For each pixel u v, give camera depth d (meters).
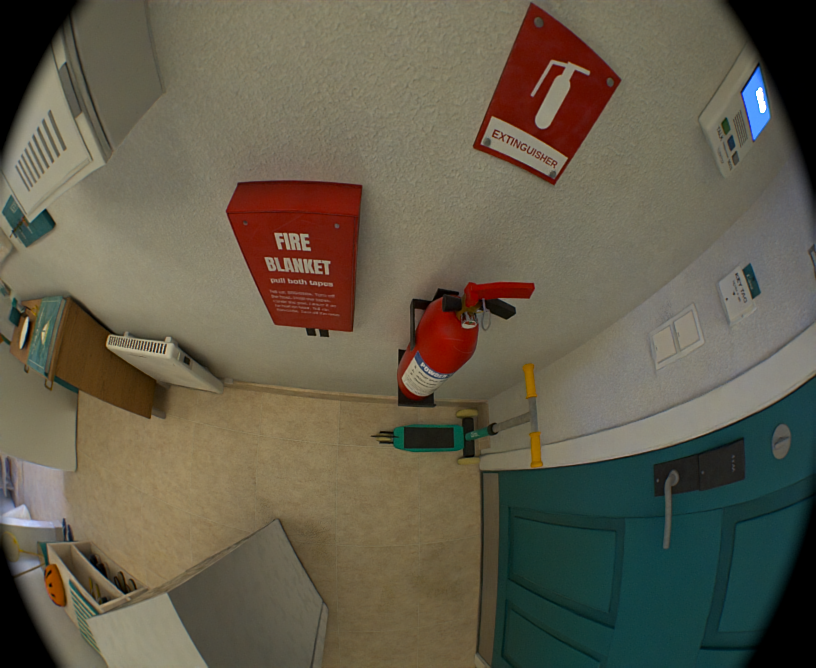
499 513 1.032
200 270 0.377
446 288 0.461
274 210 0.244
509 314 0.383
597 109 0.152
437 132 0.219
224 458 1.002
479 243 0.359
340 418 1.197
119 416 0.844
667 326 0.359
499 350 0.709
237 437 1.050
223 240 0.326
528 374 0.734
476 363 0.801
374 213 0.316
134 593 0.468
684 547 0.214
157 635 0.156
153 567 0.664
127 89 0.063
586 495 0.574
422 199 0.297
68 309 0.283
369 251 0.379
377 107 0.196
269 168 0.240
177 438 0.951
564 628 0.483
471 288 0.340
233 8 0.082
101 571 0.402
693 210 0.188
